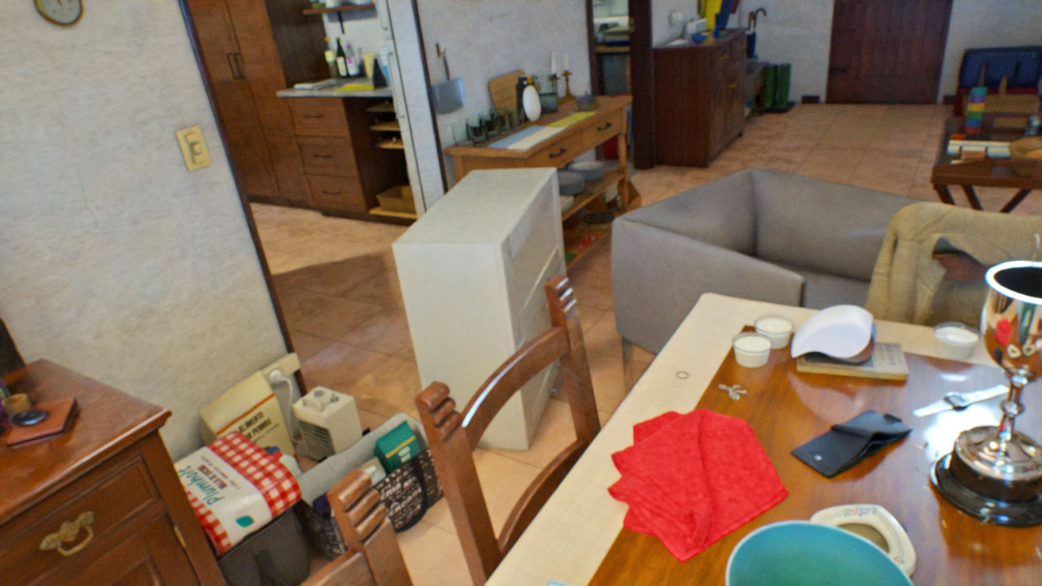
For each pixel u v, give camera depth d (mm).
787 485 973
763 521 918
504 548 1125
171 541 1347
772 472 971
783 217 2242
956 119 2582
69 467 1143
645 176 4869
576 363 1280
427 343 2177
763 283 1719
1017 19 5265
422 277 2064
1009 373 828
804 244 2194
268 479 1678
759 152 5093
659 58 4726
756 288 1741
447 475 991
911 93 5854
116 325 1872
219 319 2142
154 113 1873
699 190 2292
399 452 2063
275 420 2220
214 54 4766
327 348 3077
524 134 2964
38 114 1638
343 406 2233
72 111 1699
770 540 763
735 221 2262
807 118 5845
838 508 890
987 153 2233
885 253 1373
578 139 3145
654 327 2133
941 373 1169
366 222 4630
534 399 2361
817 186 2213
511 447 2290
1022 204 3675
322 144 4433
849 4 5810
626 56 6530
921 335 1280
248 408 2140
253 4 4347
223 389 2193
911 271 1336
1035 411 1056
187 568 1387
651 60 4693
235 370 2221
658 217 2161
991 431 893
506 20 3206
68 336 1771
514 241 2072
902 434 1031
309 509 1825
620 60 6969
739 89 5227
